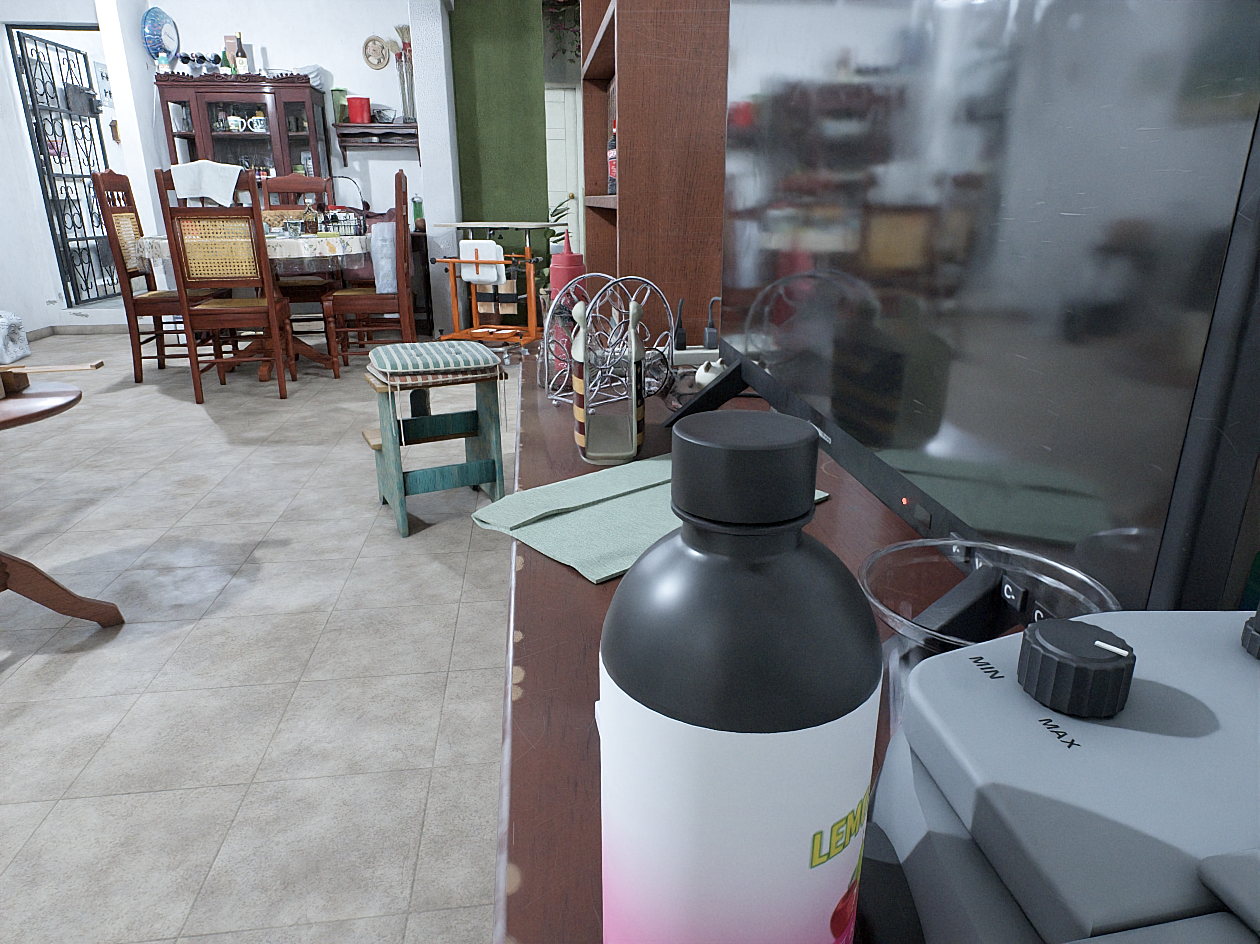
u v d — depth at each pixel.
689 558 0.139
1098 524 0.327
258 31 5.451
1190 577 0.288
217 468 2.977
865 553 0.589
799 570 0.136
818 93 0.617
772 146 0.737
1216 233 0.265
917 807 0.190
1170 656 0.221
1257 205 0.250
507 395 4.070
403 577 2.113
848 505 0.681
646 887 0.146
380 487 2.606
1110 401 0.317
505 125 5.964
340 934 1.087
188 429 3.485
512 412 3.745
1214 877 0.143
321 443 3.278
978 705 0.200
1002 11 0.377
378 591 2.038
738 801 0.132
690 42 1.216
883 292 0.517
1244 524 0.532
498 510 0.660
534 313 5.040
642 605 0.139
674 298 1.333
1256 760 0.180
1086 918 0.142
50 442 3.304
